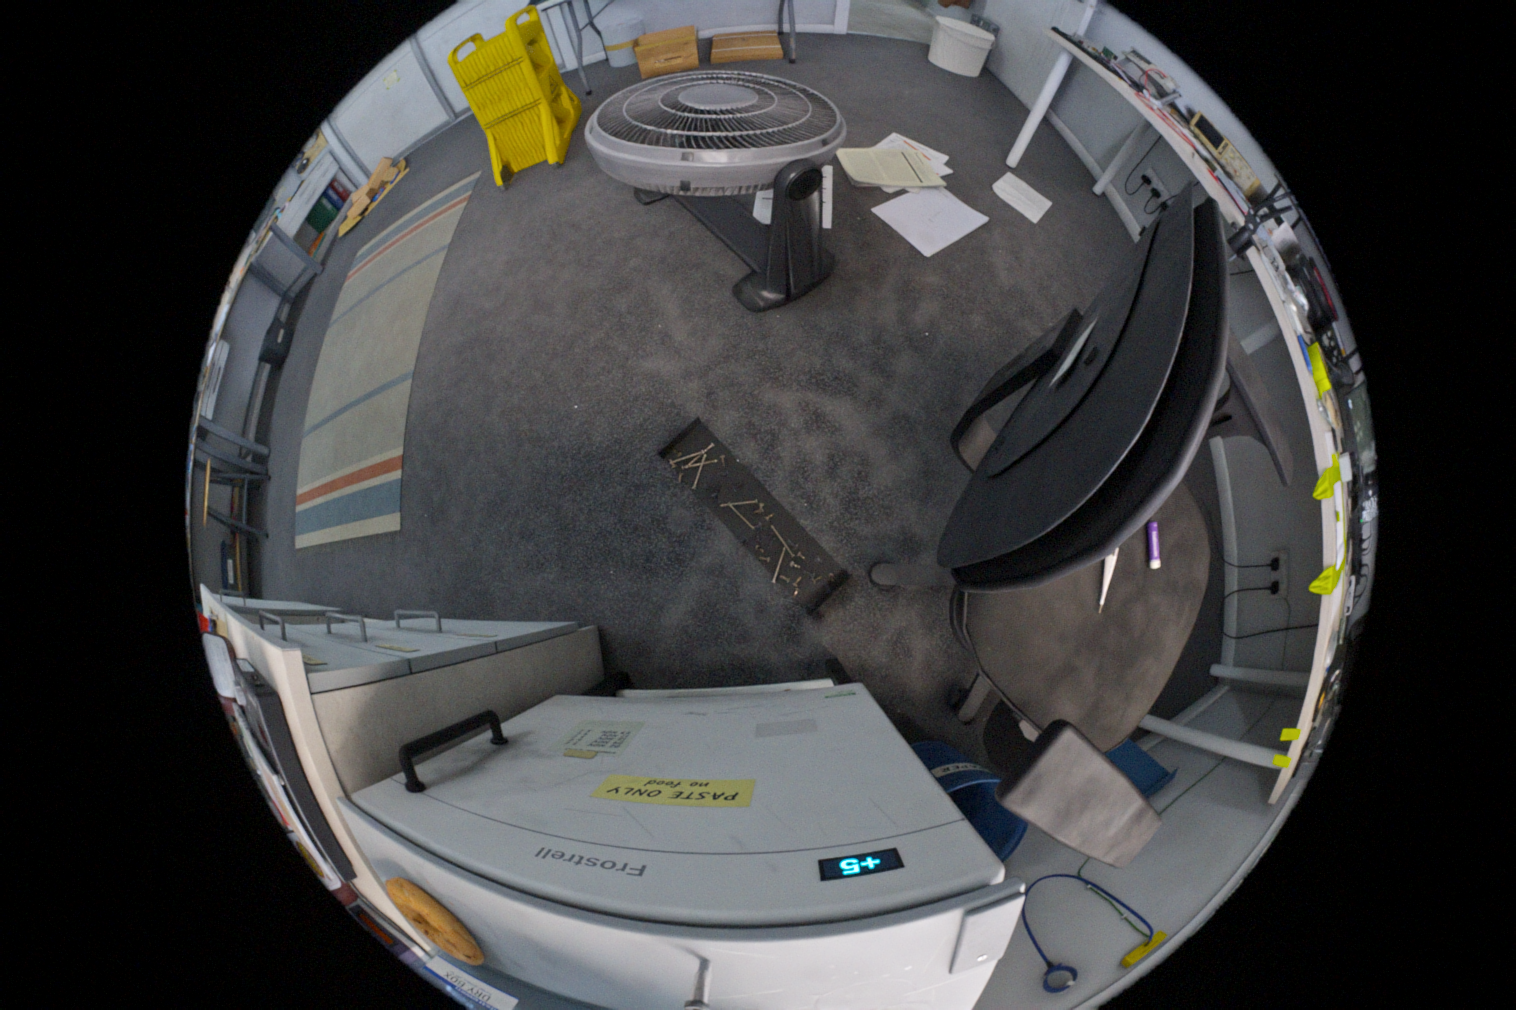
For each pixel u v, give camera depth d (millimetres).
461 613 894
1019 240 1056
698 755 381
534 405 967
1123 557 489
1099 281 1047
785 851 209
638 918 142
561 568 915
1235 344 310
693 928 132
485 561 914
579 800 268
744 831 237
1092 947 213
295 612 552
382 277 1053
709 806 275
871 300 1008
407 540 916
